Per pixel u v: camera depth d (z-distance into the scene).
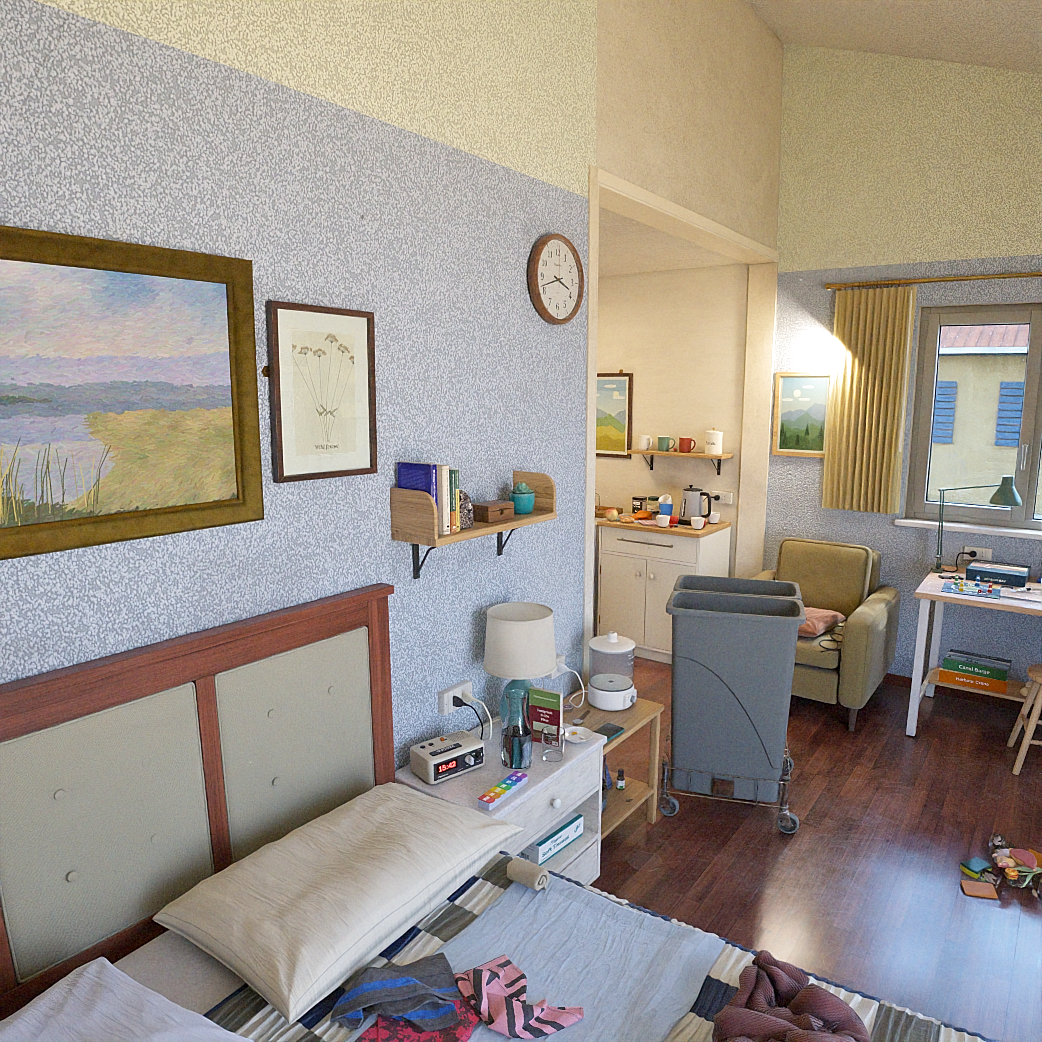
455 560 2.310
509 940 1.494
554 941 1.491
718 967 1.420
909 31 3.432
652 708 2.793
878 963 2.144
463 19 2.082
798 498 4.456
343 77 1.781
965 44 3.375
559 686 2.879
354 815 1.726
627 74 2.818
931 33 3.379
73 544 1.368
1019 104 3.499
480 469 2.361
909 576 4.137
